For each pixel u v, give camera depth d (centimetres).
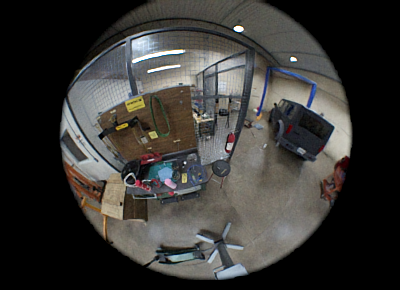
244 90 95.3
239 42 40.3
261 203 88.1
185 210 92.5
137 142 64.9
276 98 470.8
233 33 140.5
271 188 107.7
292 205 51.2
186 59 239.1
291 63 164.1
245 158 190.8
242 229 55.2
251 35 120.1
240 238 40.8
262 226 47.7
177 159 98.8
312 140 74.1
